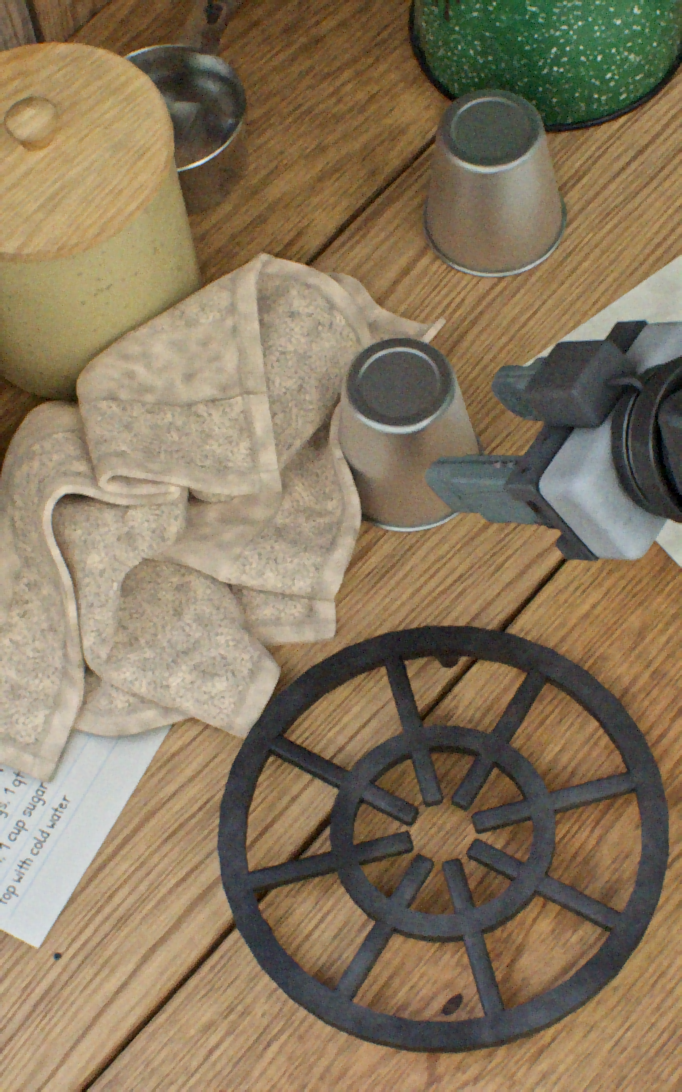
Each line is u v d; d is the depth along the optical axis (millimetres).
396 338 1077
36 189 1054
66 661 1073
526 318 1167
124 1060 1003
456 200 1144
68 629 1063
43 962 1027
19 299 1081
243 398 1083
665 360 953
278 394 1096
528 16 1156
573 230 1190
